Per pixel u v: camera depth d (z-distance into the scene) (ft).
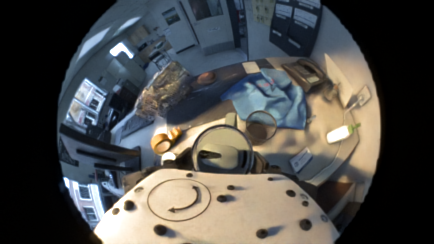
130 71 6.597
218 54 6.841
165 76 0.934
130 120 1.631
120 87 5.903
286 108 0.987
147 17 4.696
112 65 4.365
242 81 1.184
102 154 0.487
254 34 3.009
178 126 1.269
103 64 3.512
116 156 0.651
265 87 1.138
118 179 1.298
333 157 0.610
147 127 1.459
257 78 1.199
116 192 1.199
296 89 1.035
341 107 0.711
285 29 1.219
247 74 1.308
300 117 0.878
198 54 7.653
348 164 0.623
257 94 1.059
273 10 1.017
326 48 0.582
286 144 0.884
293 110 0.877
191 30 6.789
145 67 10.836
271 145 0.926
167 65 0.840
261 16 1.669
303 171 0.727
